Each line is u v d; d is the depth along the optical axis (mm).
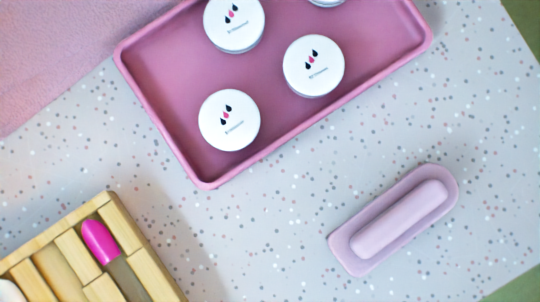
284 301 510
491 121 515
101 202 482
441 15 518
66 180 512
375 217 488
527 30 1264
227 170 505
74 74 511
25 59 508
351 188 513
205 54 511
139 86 505
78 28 509
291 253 511
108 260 479
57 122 513
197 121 509
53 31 509
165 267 504
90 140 513
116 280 484
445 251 512
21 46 508
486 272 512
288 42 511
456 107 515
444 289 511
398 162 514
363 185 513
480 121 515
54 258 484
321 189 513
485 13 518
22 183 512
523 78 516
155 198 512
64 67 509
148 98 506
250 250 511
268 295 510
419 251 512
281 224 512
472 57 517
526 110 516
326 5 499
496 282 511
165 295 480
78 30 509
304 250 511
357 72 511
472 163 514
